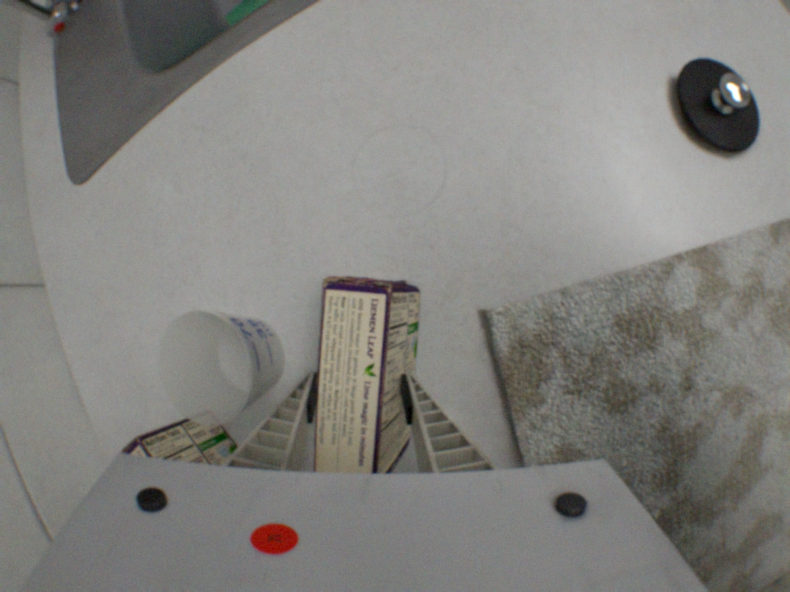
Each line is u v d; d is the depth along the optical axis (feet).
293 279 0.845
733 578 0.644
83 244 0.960
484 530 0.232
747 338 0.656
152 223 0.911
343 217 0.825
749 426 0.653
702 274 0.669
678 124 0.701
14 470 0.673
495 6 0.762
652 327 0.694
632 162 0.724
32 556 0.595
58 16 0.820
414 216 0.801
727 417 0.664
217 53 0.871
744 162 0.673
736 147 0.646
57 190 0.987
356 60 0.817
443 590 0.187
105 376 0.950
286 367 0.851
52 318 0.993
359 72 0.816
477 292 0.782
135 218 0.922
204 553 0.196
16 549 0.565
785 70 0.631
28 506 0.661
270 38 0.853
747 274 0.650
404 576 0.197
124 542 0.189
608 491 0.260
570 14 0.733
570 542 0.216
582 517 0.237
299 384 0.604
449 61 0.783
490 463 0.411
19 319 0.872
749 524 0.644
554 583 0.187
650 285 0.690
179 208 0.895
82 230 0.961
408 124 0.800
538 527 0.232
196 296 0.888
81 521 0.194
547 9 0.742
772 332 0.643
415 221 0.801
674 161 0.706
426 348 0.800
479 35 0.770
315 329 0.838
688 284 0.675
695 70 0.654
